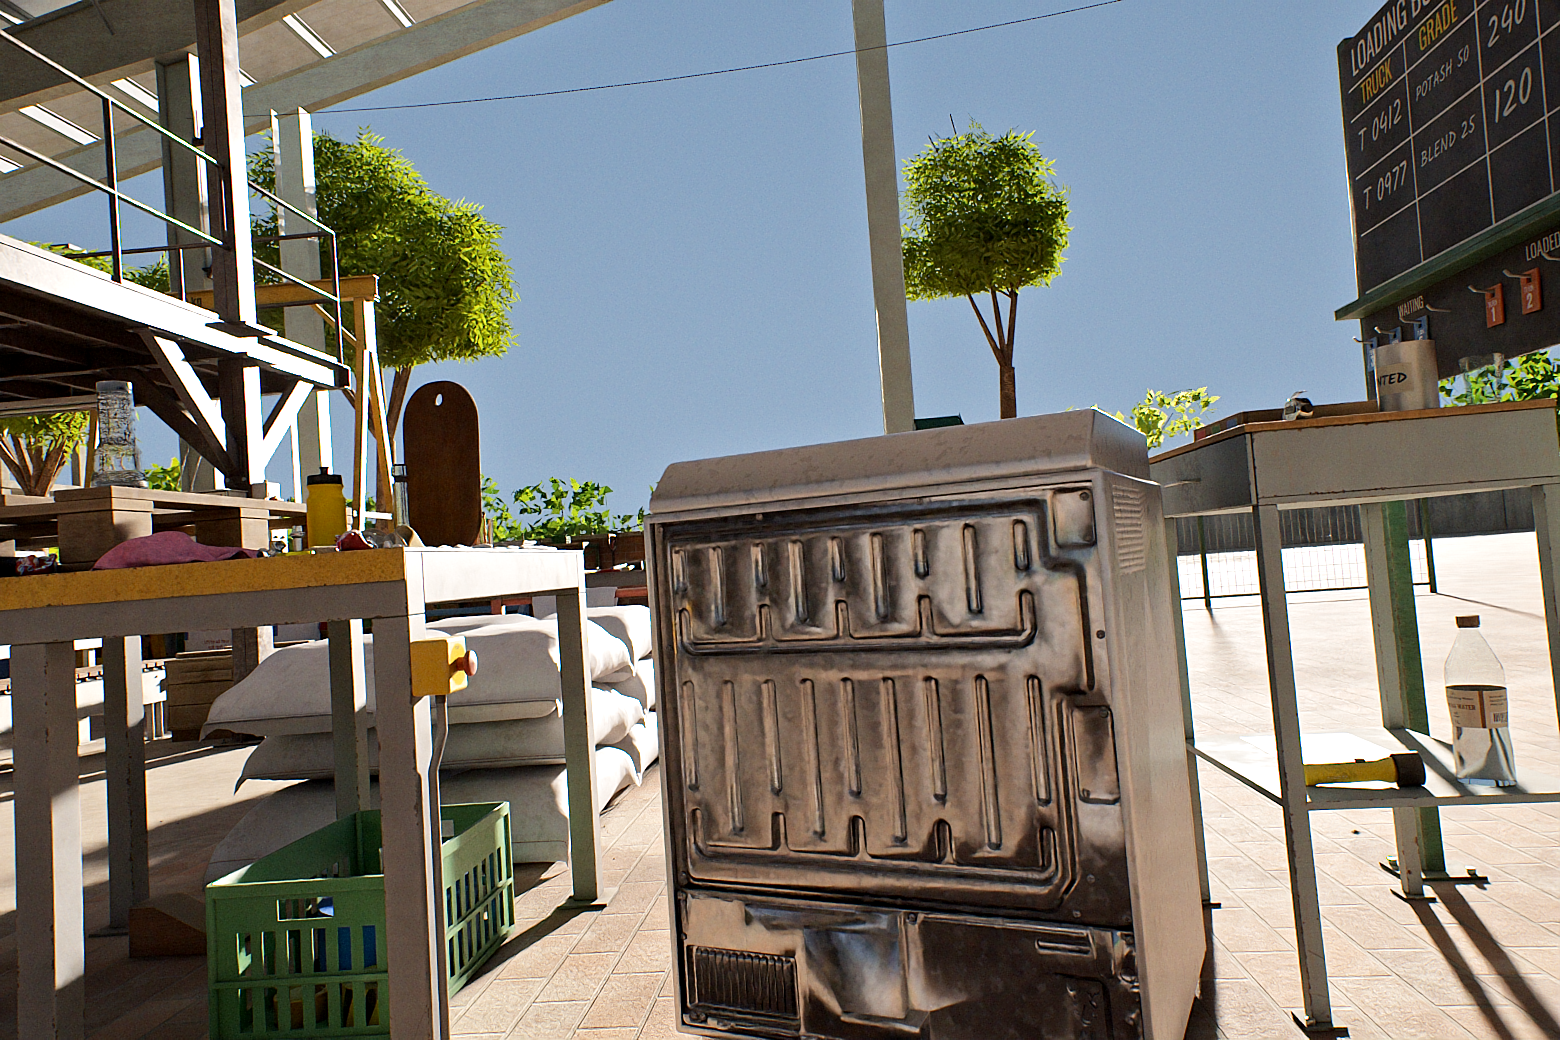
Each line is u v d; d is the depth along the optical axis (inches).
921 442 61.36
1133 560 61.40
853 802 61.63
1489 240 71.06
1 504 70.09
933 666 59.40
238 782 121.33
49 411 284.76
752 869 64.71
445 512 92.15
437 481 92.57
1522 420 65.56
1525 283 71.05
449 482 91.98
